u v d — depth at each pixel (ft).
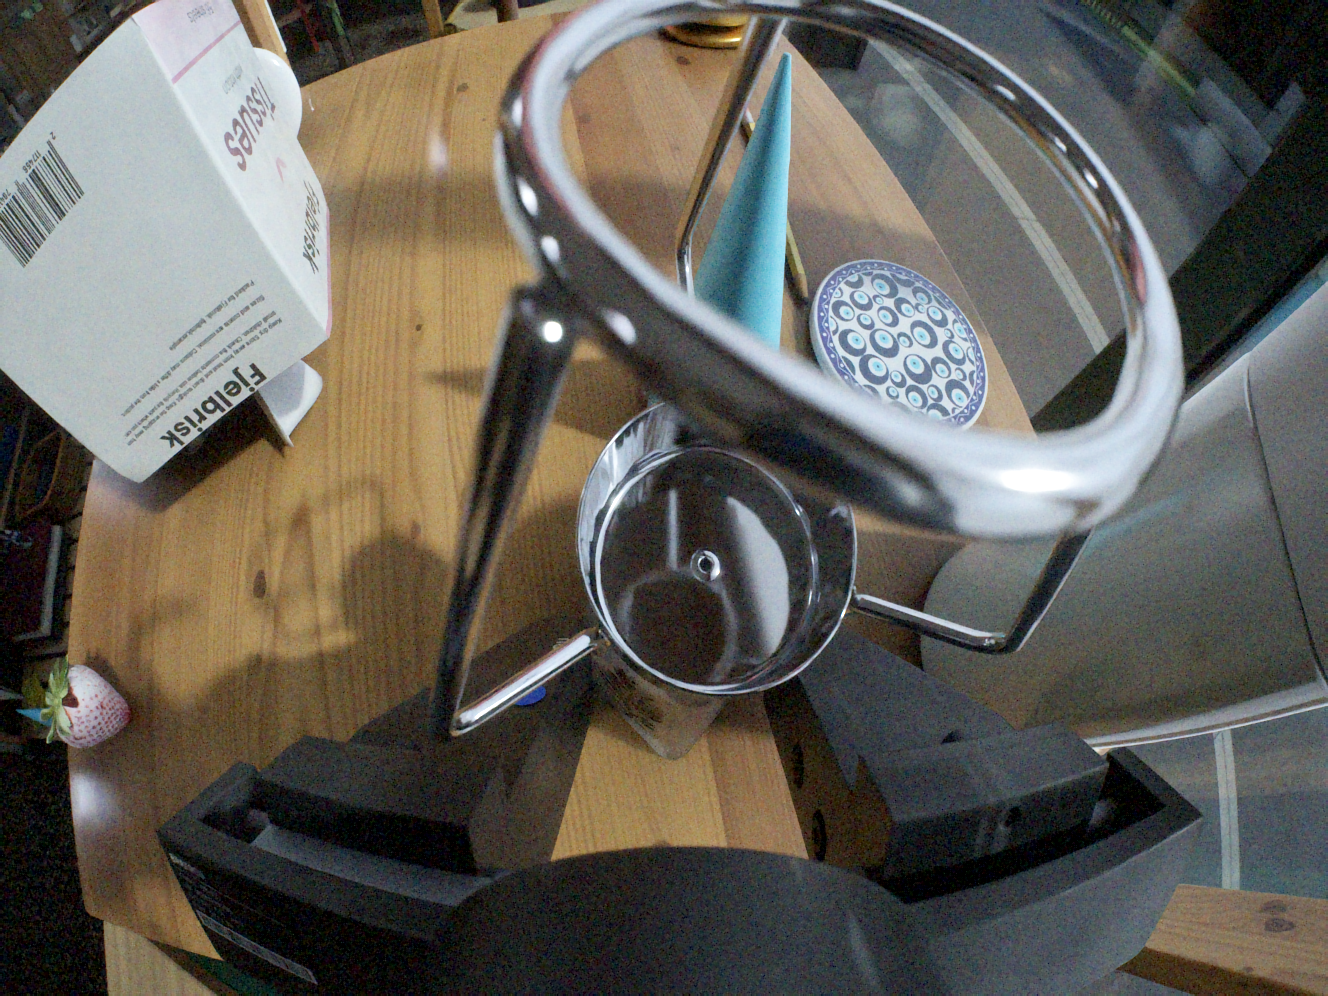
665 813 0.533
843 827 0.202
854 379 0.690
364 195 0.891
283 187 0.471
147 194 0.282
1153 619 0.239
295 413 0.688
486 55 1.094
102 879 0.432
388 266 0.812
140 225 0.295
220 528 0.647
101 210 0.256
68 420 0.355
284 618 0.604
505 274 0.794
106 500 0.666
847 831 0.196
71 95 0.167
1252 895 0.288
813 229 0.834
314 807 0.170
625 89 1.000
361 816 0.167
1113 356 0.815
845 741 0.235
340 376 0.733
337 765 0.190
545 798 0.269
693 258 0.802
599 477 0.250
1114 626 0.278
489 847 0.181
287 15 6.515
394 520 0.651
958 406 0.678
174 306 0.373
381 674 0.583
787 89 0.293
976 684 0.462
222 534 0.644
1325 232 0.219
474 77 1.048
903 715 0.249
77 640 0.572
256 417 0.712
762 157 0.339
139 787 0.502
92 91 0.181
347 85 1.097
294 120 0.896
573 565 0.631
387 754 0.203
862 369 0.696
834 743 0.234
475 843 0.168
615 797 0.540
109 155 0.230
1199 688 0.200
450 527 0.648
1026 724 0.402
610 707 0.574
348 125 1.006
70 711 0.397
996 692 0.432
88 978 2.017
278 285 0.436
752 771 0.548
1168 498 0.232
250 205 0.369
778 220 0.385
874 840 0.165
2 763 2.658
